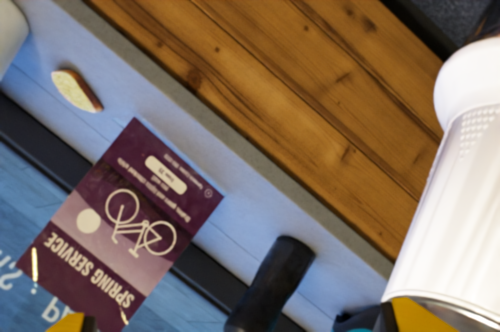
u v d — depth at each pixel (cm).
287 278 179.0
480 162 40.0
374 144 180.3
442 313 37.6
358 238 175.3
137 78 160.6
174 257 177.4
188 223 177.9
